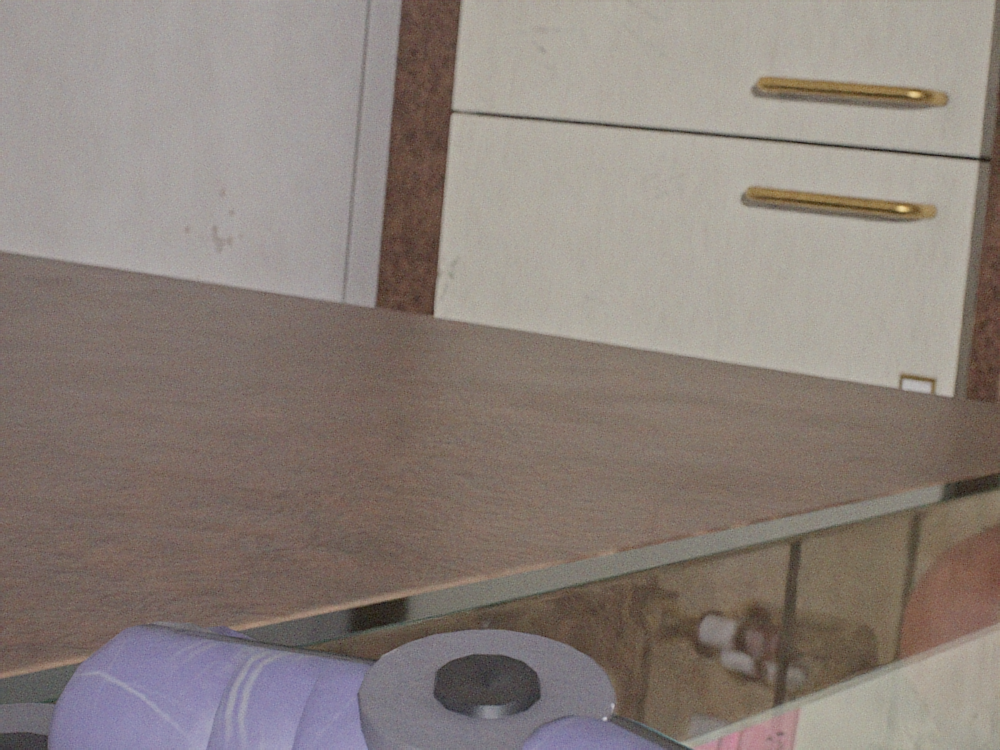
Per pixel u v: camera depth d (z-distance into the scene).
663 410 0.576
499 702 0.086
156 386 0.526
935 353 1.403
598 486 0.435
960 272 1.391
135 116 1.466
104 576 0.309
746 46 1.473
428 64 1.680
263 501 0.382
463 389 0.580
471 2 1.601
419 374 0.606
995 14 1.370
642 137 1.522
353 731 0.086
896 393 0.681
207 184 1.536
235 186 1.561
